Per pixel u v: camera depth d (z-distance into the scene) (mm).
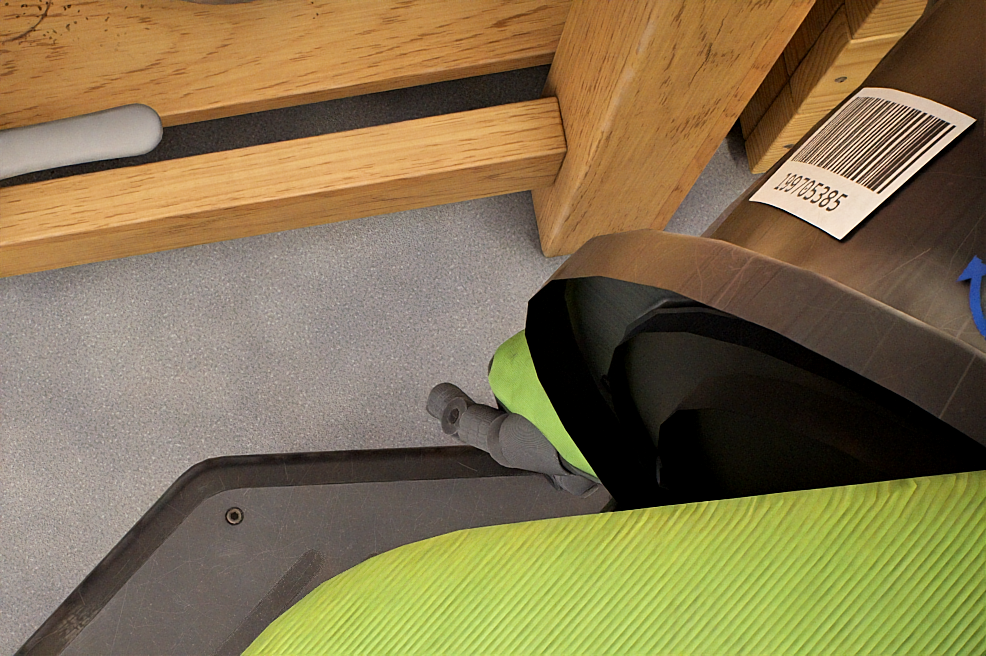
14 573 1201
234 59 1077
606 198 1103
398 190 1092
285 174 1069
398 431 1214
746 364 167
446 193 1116
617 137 986
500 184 1116
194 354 1219
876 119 165
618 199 1110
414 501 955
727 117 984
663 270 154
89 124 1006
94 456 1211
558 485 881
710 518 124
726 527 122
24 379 1216
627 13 868
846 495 121
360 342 1221
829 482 177
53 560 1202
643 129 980
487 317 1223
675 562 121
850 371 147
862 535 116
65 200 1066
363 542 953
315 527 953
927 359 133
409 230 1230
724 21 839
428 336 1221
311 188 1068
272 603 947
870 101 169
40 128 1007
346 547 952
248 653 141
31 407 1214
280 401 1216
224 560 951
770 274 145
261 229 1124
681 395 190
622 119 956
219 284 1224
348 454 960
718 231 179
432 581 131
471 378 1218
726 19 836
